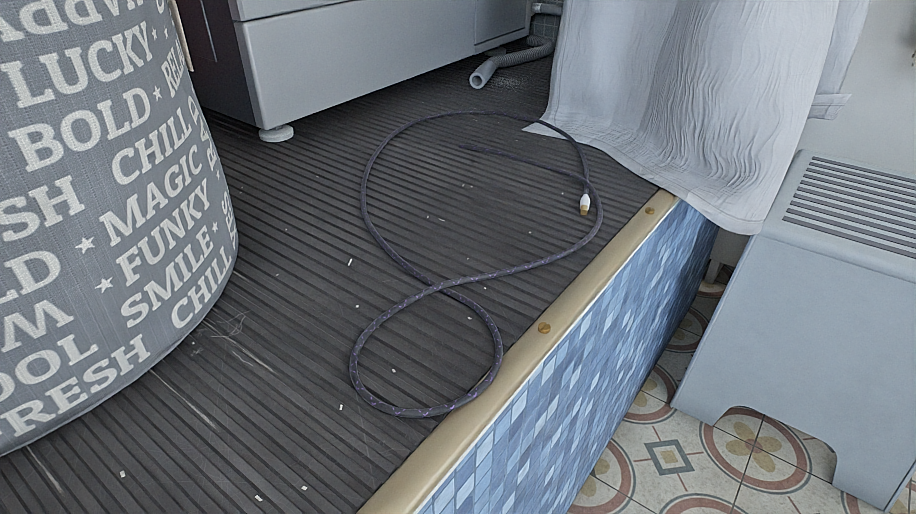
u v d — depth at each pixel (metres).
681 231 0.687
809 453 0.824
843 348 0.692
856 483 0.756
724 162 0.559
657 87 0.613
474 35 0.878
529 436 0.441
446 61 0.839
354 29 0.670
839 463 0.759
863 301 0.655
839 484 0.772
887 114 0.848
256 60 0.578
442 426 0.325
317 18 0.621
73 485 0.293
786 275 0.698
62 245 0.282
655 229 0.554
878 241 0.659
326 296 0.430
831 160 0.846
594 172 0.614
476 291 0.433
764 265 0.709
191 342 0.384
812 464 0.808
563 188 0.578
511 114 0.746
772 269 0.705
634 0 0.603
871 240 0.660
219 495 0.291
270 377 0.357
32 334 0.286
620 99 0.678
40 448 0.312
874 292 0.644
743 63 0.494
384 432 0.324
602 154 0.653
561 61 0.685
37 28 0.247
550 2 1.020
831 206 0.726
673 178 0.593
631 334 0.659
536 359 0.373
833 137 0.906
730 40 0.490
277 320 0.403
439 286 0.426
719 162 0.564
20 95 0.249
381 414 0.333
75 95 0.270
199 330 0.394
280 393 0.347
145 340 0.349
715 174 0.574
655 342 0.864
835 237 0.665
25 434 0.306
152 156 0.329
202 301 0.396
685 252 0.780
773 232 0.684
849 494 0.769
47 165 0.267
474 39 0.881
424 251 0.479
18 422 0.300
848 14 0.640
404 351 0.378
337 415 0.335
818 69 0.511
